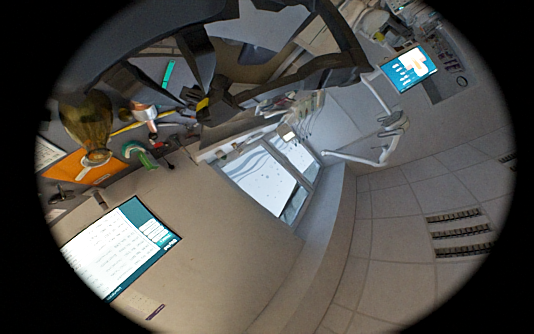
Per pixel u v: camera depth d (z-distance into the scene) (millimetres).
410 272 302
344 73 129
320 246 780
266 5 113
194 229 513
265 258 645
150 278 203
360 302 306
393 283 312
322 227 985
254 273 535
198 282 331
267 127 1232
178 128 485
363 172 1883
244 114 1051
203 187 673
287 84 159
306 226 1135
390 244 644
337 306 356
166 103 78
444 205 489
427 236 437
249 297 395
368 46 688
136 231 209
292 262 732
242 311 295
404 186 1057
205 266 418
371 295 320
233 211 717
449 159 690
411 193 905
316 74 130
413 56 282
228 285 401
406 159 1277
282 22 197
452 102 480
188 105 396
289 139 899
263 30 212
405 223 705
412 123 975
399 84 432
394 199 1039
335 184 1535
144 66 133
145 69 142
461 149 573
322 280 532
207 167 750
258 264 592
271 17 165
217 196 703
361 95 1169
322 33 485
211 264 444
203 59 58
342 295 443
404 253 477
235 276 463
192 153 720
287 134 889
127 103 178
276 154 1545
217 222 616
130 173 410
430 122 805
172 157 618
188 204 566
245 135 952
